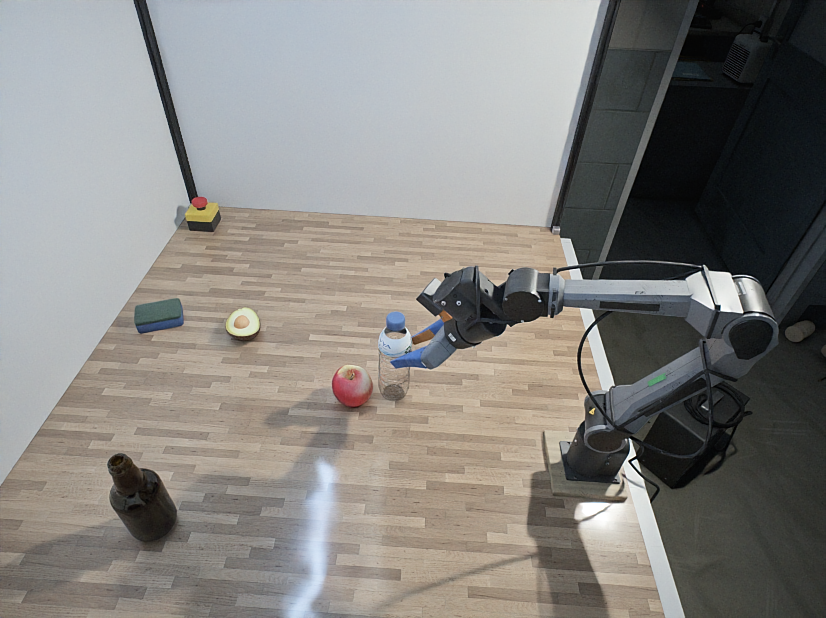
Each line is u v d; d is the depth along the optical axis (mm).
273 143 1404
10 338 881
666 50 1714
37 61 901
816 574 1670
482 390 1071
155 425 979
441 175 1441
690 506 1826
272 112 1347
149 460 925
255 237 1438
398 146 1391
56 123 957
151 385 1048
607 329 2474
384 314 1228
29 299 918
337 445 962
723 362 683
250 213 1526
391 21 1190
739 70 2941
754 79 2938
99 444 945
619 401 819
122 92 1154
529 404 1049
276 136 1391
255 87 1307
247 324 1131
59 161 971
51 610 745
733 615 1571
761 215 2624
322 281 1309
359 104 1321
